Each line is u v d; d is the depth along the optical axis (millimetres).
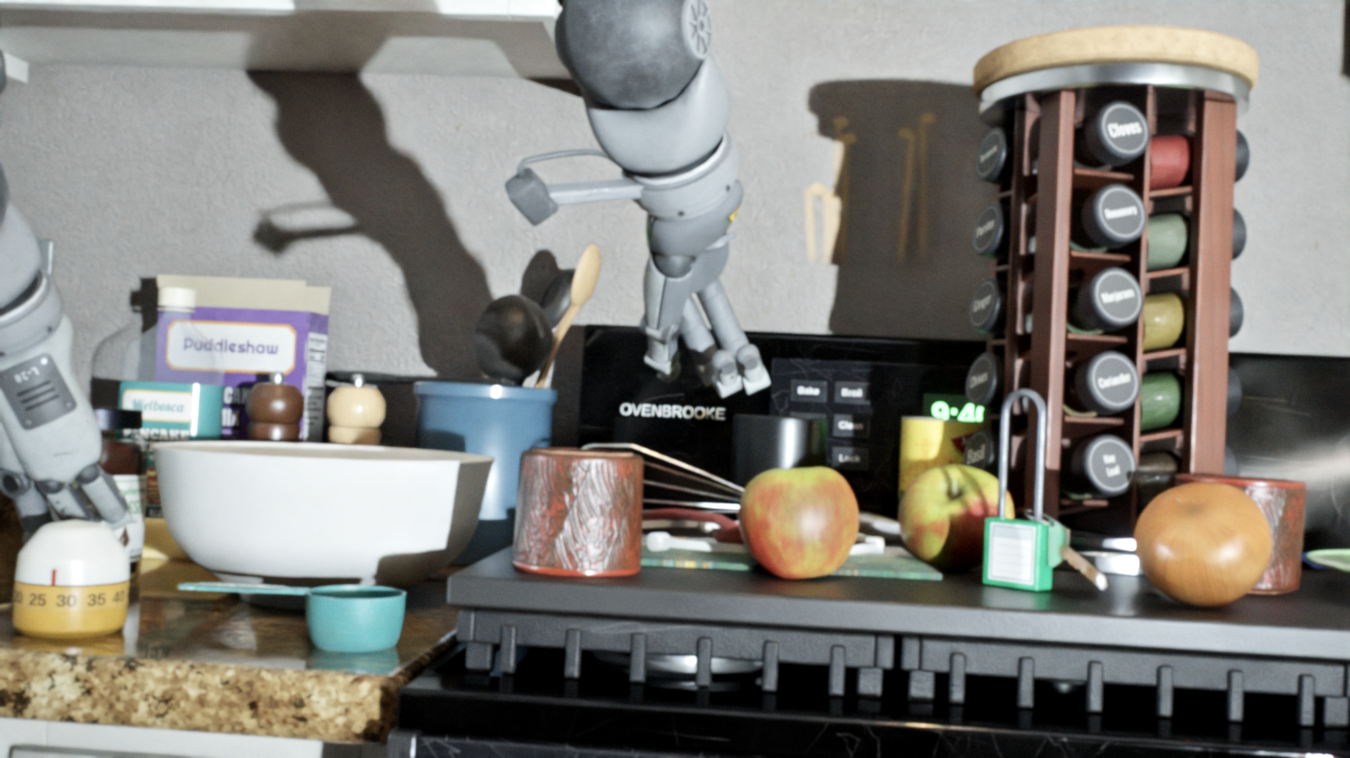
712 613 727
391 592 802
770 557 786
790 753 647
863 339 1226
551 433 1229
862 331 1308
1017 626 714
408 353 1344
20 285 770
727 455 1216
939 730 642
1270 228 1280
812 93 1319
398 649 771
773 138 1321
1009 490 998
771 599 725
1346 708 697
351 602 752
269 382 1195
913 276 1306
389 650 766
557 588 734
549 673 767
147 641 757
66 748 765
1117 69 917
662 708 654
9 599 877
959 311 1301
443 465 880
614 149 706
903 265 1307
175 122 1371
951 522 857
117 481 958
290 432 1187
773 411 1219
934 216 1306
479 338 1150
